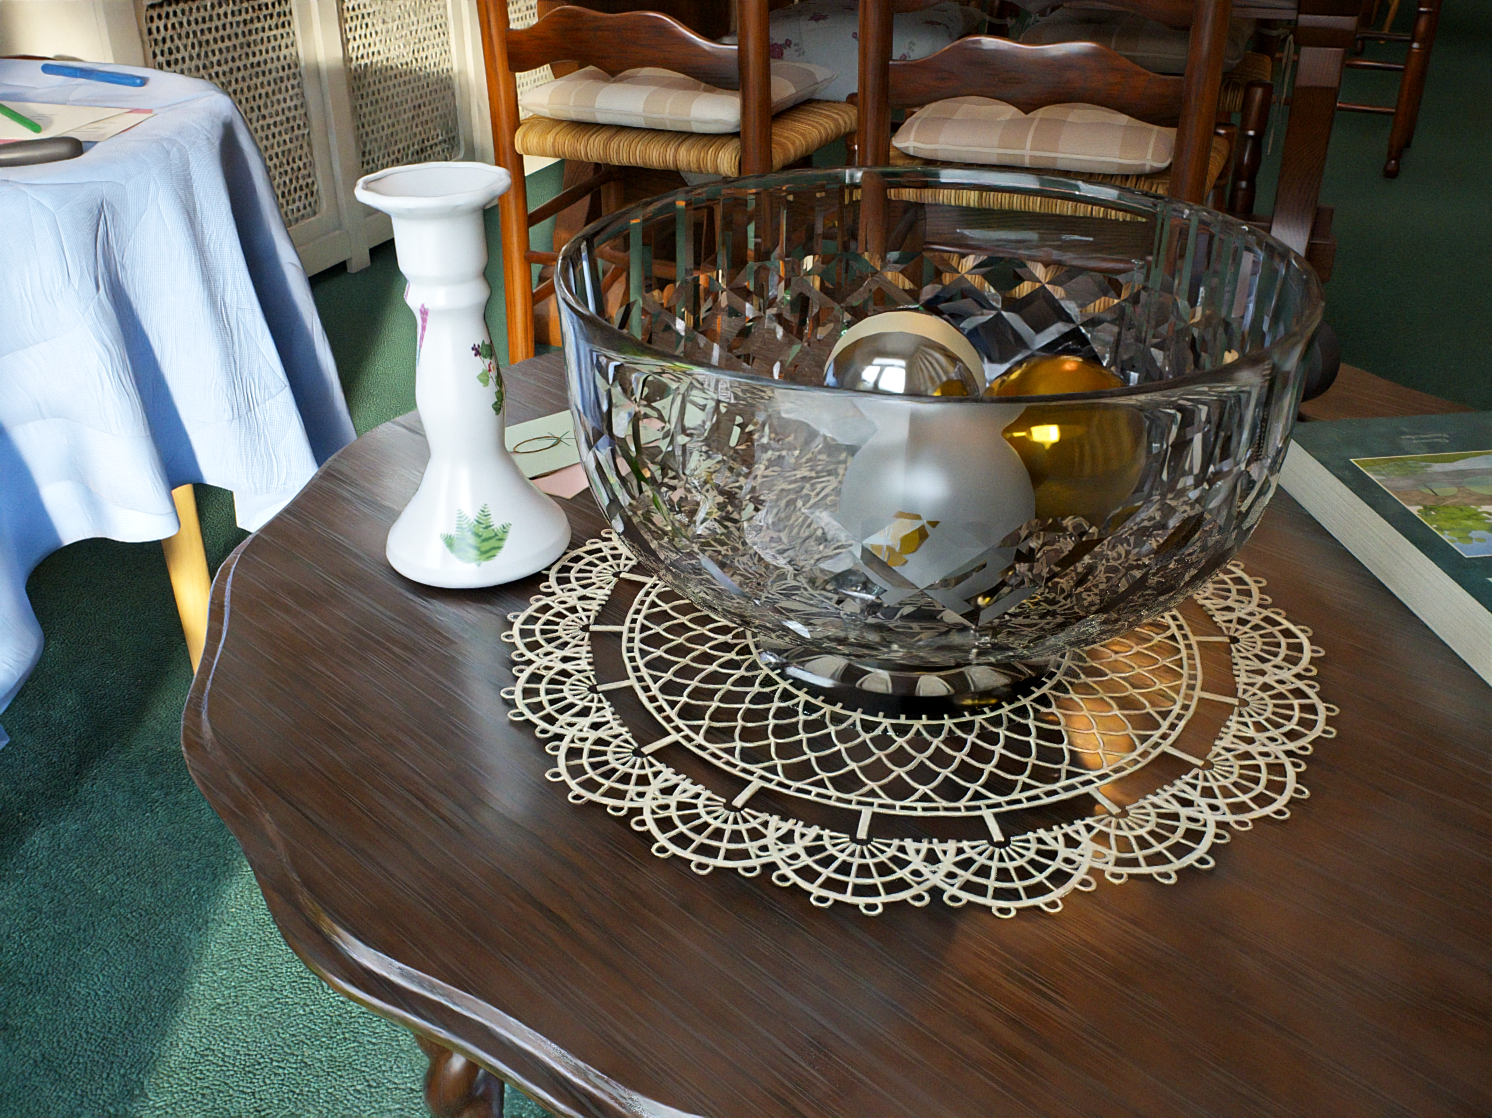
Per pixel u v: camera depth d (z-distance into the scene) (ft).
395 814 1.330
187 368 3.860
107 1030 3.890
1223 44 5.261
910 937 1.189
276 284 4.289
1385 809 1.332
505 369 2.304
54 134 3.764
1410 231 10.444
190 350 3.834
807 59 8.202
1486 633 1.509
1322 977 1.148
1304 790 1.351
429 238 1.538
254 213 4.168
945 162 5.996
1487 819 1.319
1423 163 12.202
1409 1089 1.051
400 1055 3.812
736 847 1.283
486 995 1.134
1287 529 1.817
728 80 6.105
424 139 10.290
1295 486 1.886
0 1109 3.662
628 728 1.447
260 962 4.109
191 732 1.471
